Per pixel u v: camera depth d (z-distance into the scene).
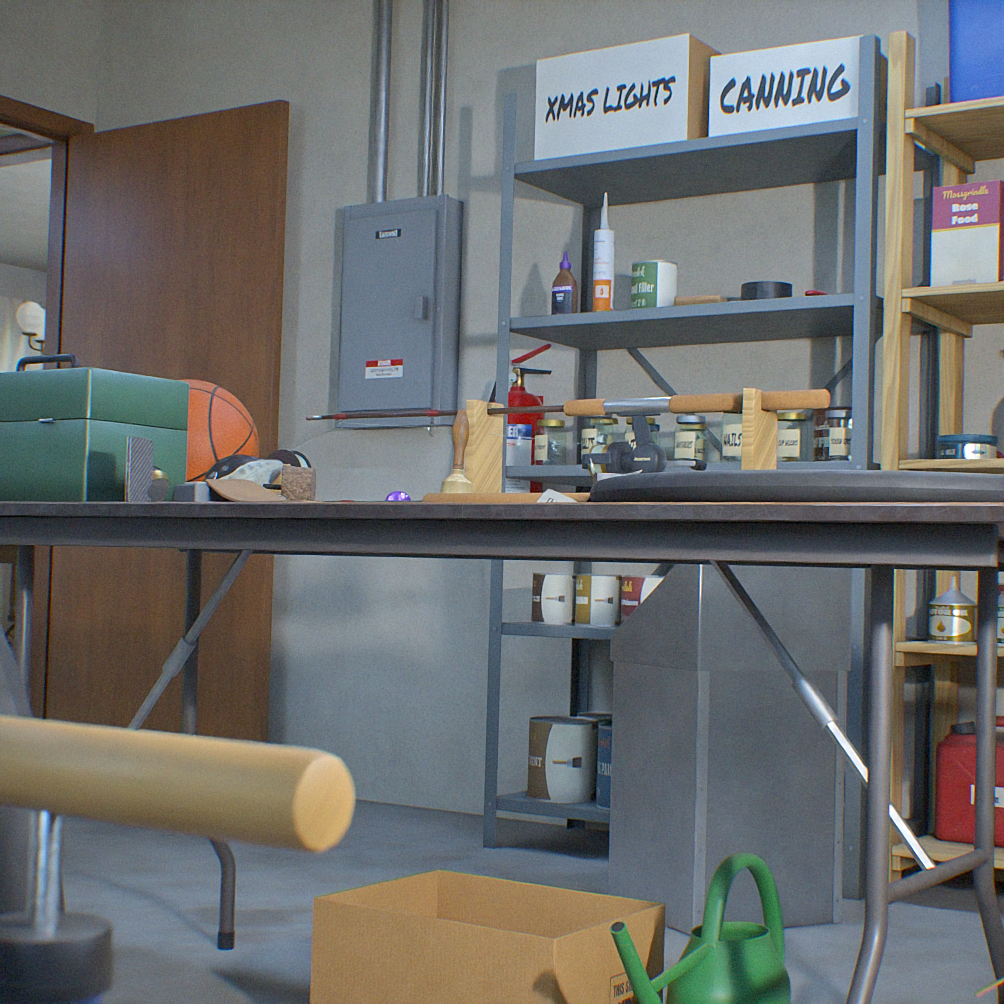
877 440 3.931
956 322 3.705
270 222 4.878
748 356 4.129
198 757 0.478
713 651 3.081
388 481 4.738
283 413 4.972
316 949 2.316
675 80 3.837
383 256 4.646
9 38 5.195
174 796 0.476
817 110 3.664
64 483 2.285
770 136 3.657
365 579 4.766
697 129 3.857
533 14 4.543
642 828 3.221
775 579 3.150
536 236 4.499
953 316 3.692
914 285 3.900
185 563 4.998
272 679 4.942
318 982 2.311
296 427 4.941
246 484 2.153
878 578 1.741
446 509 1.824
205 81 5.225
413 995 2.219
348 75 4.899
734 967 2.089
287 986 2.613
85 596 5.232
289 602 4.920
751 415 2.295
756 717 3.130
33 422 2.327
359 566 4.780
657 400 2.413
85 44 5.455
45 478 2.307
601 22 4.419
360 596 4.773
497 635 3.984
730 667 3.098
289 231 4.996
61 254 5.422
